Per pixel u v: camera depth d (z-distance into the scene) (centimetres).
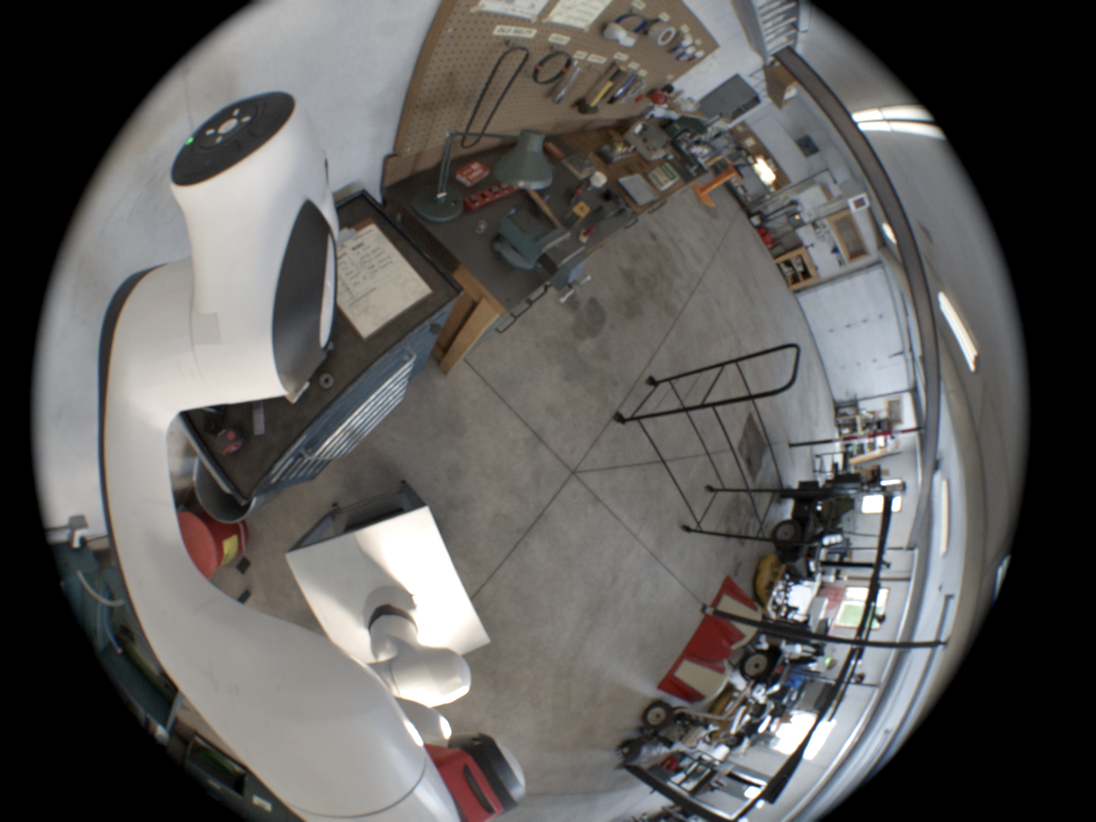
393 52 29.1
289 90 21.6
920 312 118.8
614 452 214.3
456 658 41.9
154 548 6.0
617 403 221.2
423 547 74.5
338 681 8.3
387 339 68.4
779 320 435.5
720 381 292.2
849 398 577.1
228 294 8.6
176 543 8.3
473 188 90.8
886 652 186.1
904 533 347.1
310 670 7.8
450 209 83.9
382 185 76.2
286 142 6.8
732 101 134.9
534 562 177.8
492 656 156.1
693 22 35.9
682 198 339.3
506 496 176.3
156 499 7.6
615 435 216.6
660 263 275.5
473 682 147.2
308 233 11.3
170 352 7.7
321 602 59.5
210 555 70.4
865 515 509.3
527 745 149.9
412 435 158.1
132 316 5.6
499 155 98.2
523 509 179.6
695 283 301.0
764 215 458.1
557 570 183.6
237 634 6.8
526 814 124.4
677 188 160.3
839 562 328.7
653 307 257.0
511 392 186.3
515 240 88.0
